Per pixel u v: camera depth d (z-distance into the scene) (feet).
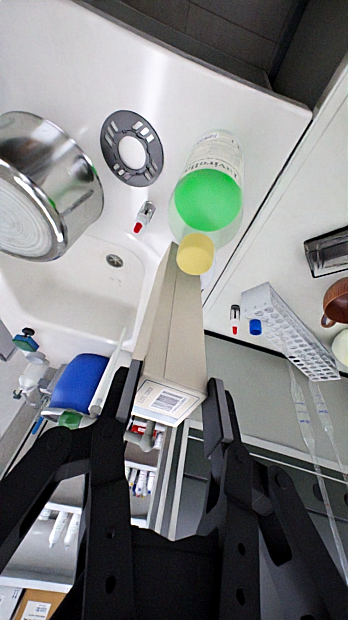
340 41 1.304
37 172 1.031
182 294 0.702
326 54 1.437
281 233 1.448
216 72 0.992
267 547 0.333
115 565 0.220
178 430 1.772
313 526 0.314
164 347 0.497
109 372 2.390
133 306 3.350
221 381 0.465
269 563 0.327
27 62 1.071
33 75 1.098
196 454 1.712
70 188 1.168
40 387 5.869
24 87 1.136
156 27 2.237
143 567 0.238
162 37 1.960
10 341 4.477
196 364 0.504
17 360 9.167
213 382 0.458
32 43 1.025
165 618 0.221
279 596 0.310
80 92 1.106
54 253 1.260
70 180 1.175
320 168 1.164
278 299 1.828
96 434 0.311
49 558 7.958
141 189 1.385
